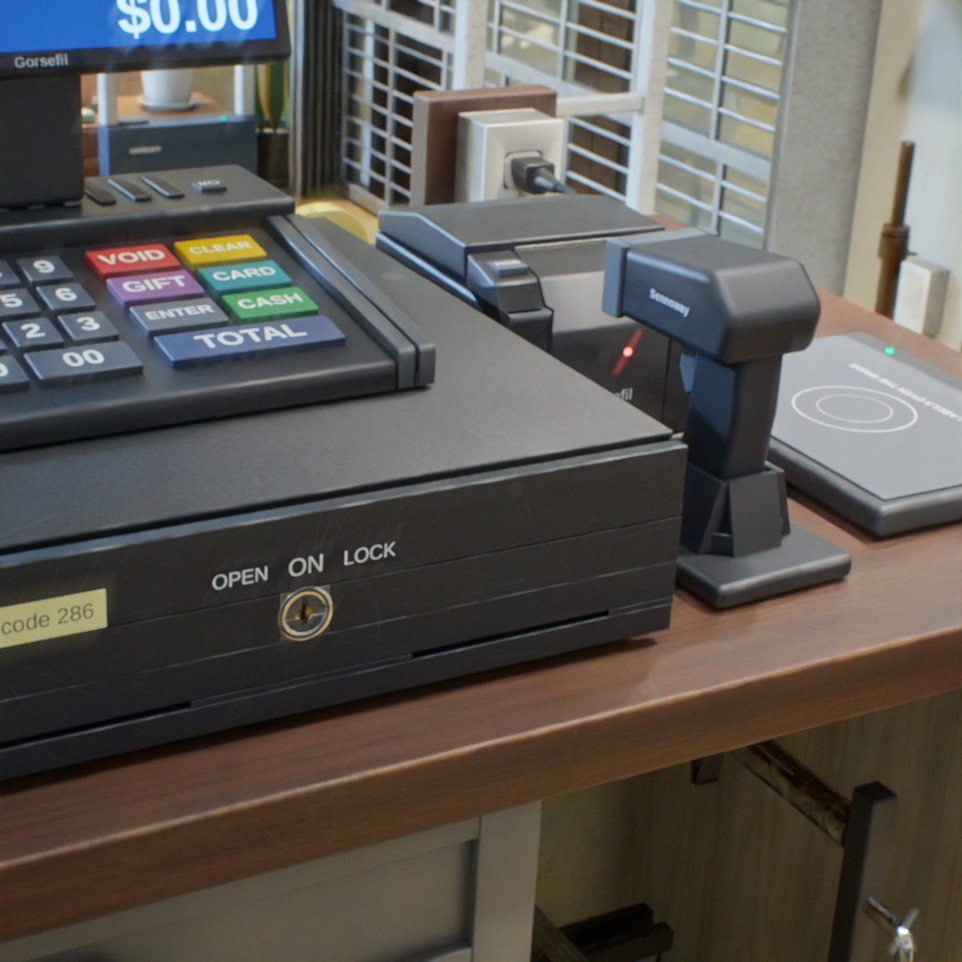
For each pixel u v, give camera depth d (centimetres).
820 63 329.6
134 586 81.4
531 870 98.0
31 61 97.5
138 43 100.2
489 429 93.8
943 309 329.8
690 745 94.9
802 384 127.8
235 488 85.8
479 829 95.3
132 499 84.1
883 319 149.3
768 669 96.3
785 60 330.3
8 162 102.6
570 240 117.7
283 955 93.0
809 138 334.6
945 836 145.8
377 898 94.6
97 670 82.1
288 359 95.5
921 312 327.8
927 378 130.2
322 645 87.4
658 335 116.3
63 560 79.3
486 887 96.9
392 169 494.5
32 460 87.5
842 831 115.1
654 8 324.1
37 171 103.5
